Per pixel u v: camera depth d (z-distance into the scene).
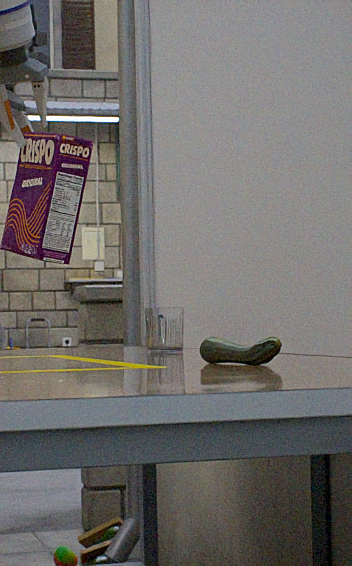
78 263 12.012
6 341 11.800
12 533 4.803
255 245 2.352
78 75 12.043
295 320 2.163
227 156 2.503
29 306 11.869
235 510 3.091
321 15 2.037
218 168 2.559
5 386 1.295
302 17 2.116
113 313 4.778
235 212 2.460
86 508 4.755
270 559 2.842
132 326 3.838
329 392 1.144
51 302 11.928
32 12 2.048
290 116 2.174
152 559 3.000
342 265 1.969
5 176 11.858
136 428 1.101
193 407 1.106
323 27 2.030
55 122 12.003
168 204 2.918
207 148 2.628
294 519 2.688
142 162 3.044
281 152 2.217
